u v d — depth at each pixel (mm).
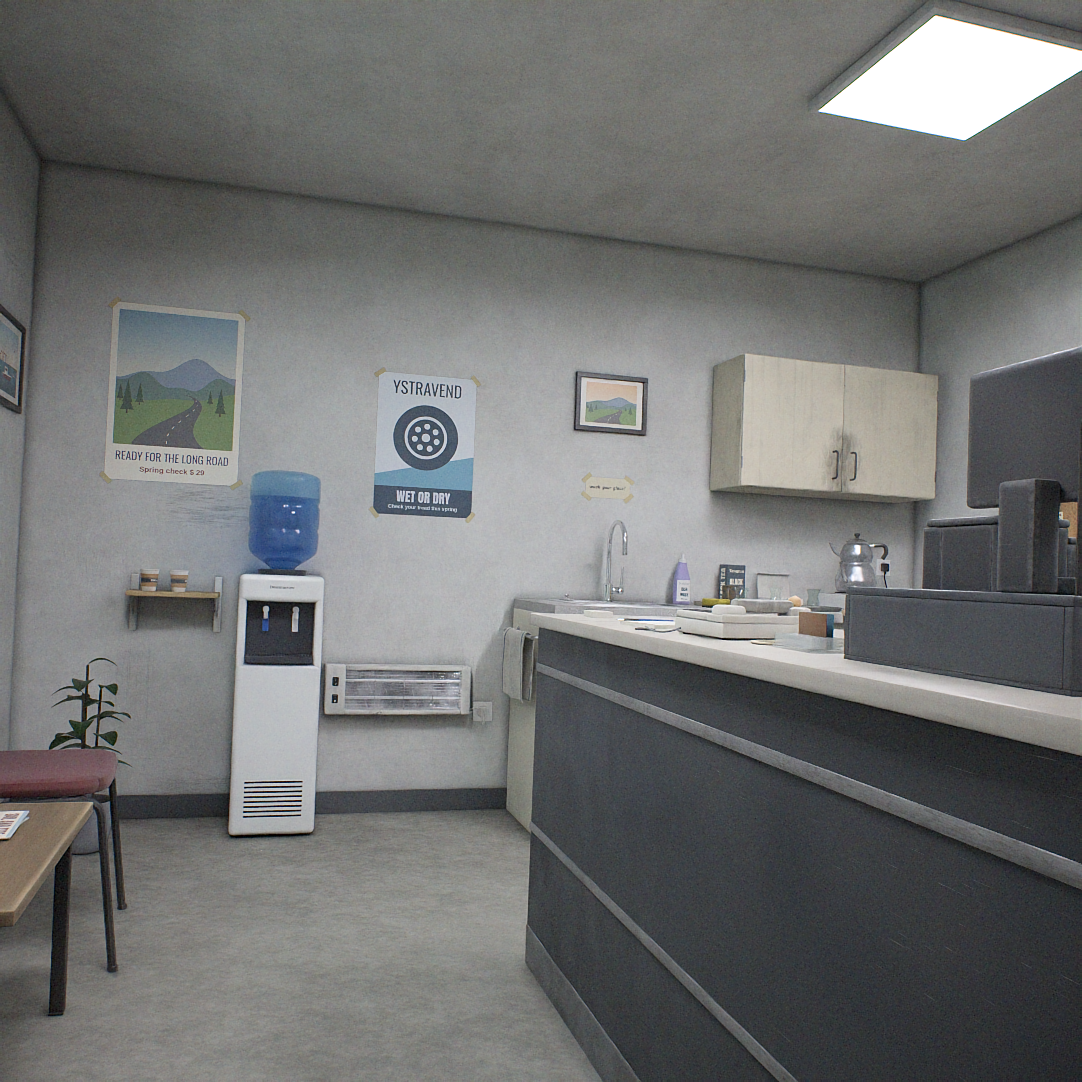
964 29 2512
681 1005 1597
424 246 4081
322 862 3284
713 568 4431
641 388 4337
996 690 1020
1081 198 3647
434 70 2908
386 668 3929
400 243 4053
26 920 2645
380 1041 2056
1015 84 2776
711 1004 1484
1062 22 2519
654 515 4354
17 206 3386
